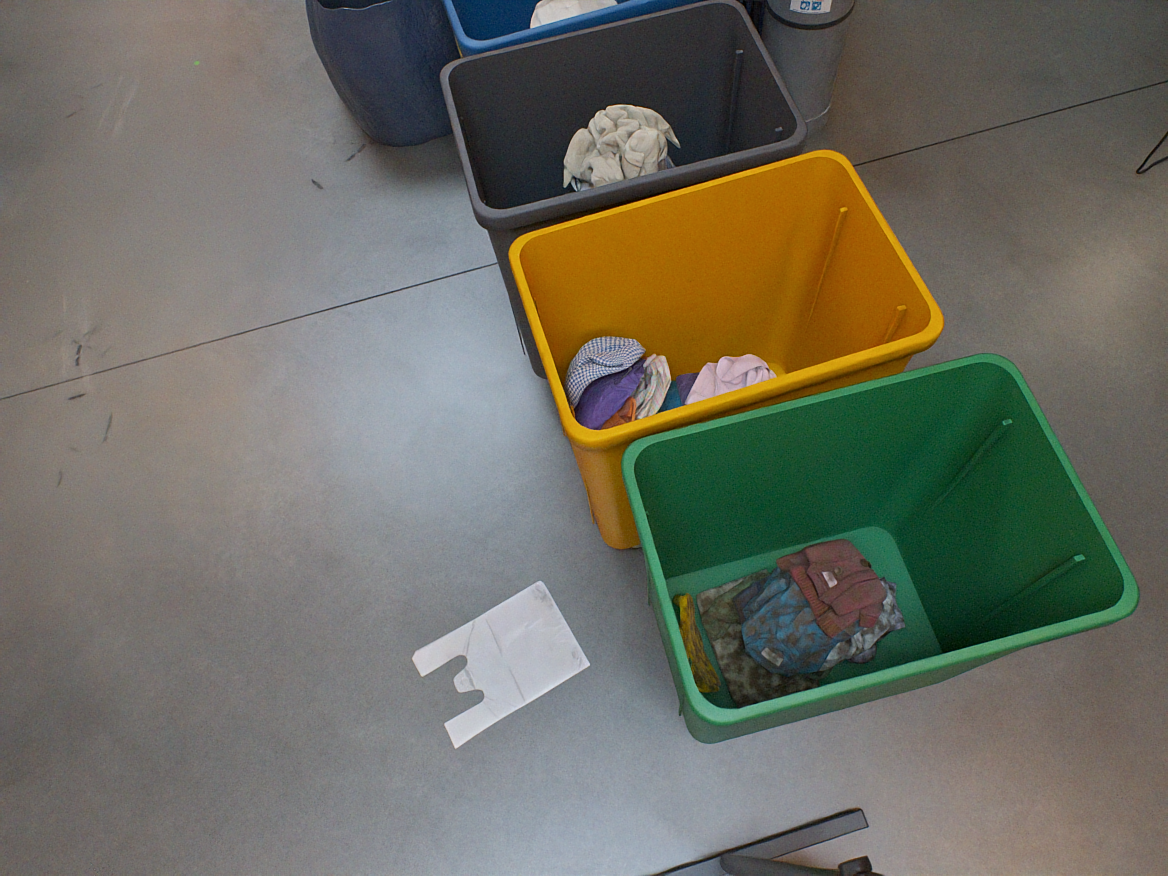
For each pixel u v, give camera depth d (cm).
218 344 200.6
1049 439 104.8
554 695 159.2
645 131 137.3
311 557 174.9
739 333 165.2
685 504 128.9
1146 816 143.6
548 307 139.5
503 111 153.2
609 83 153.8
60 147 234.3
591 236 128.2
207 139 231.8
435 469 182.0
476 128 154.4
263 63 244.2
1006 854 142.5
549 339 145.9
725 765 151.7
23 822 155.2
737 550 154.4
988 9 234.3
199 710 162.3
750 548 155.2
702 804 149.1
